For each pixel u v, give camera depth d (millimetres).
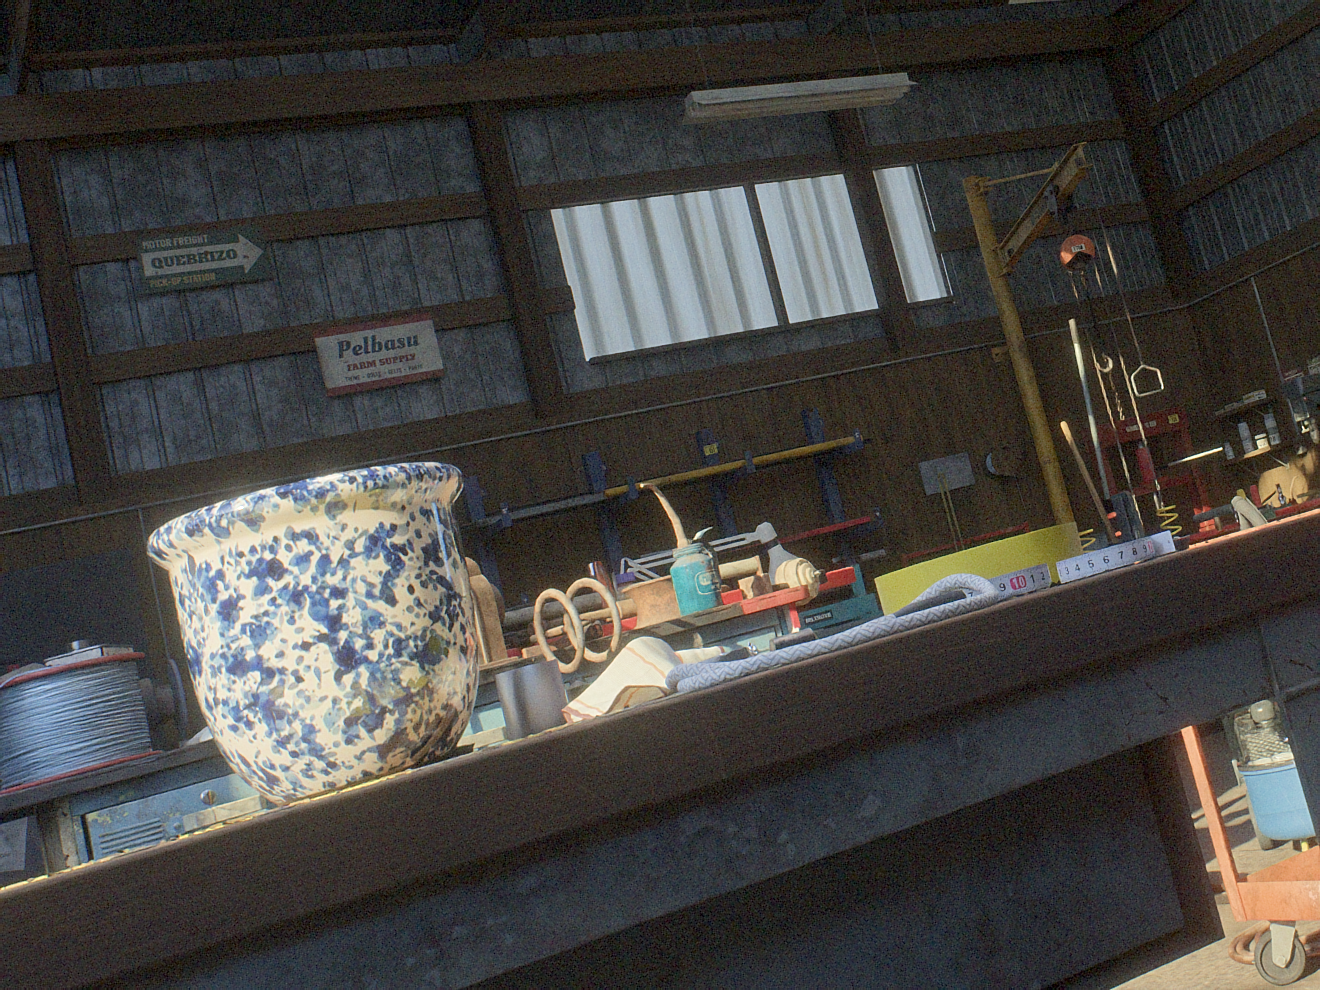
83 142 9332
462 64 10312
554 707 1347
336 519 1165
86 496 8768
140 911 730
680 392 10630
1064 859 1096
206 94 9541
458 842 799
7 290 8999
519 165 10548
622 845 858
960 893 1056
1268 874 3599
